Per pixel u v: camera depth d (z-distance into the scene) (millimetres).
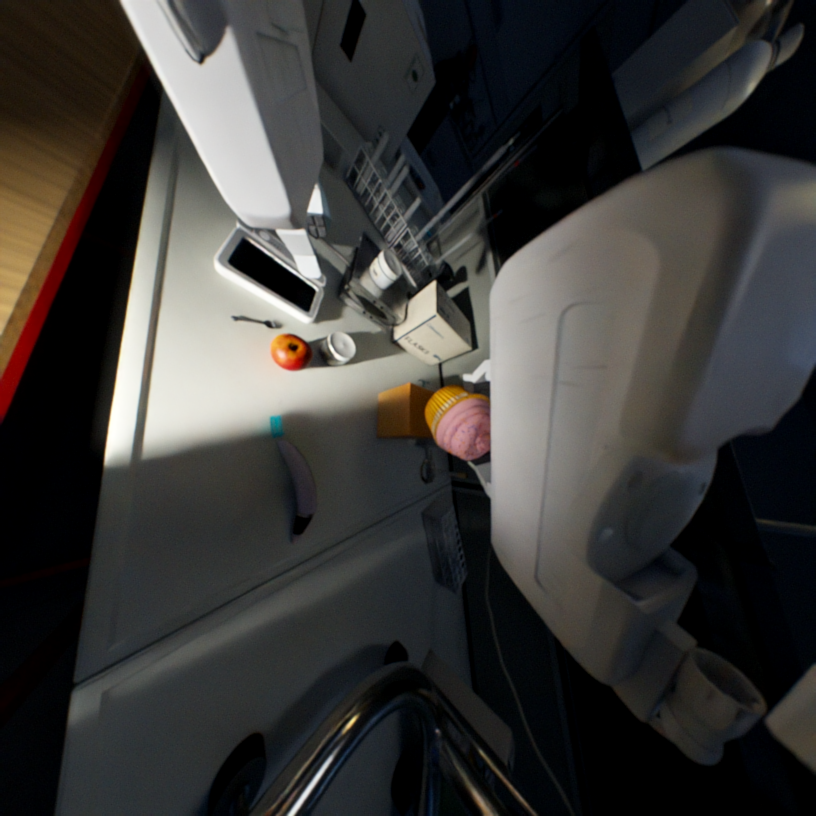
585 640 74
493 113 2044
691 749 58
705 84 341
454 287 747
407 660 413
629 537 56
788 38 302
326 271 440
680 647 57
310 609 316
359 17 486
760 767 327
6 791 467
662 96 393
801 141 1331
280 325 347
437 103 1756
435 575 560
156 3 53
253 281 309
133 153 779
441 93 1724
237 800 208
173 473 230
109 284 690
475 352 671
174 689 208
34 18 197
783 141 1420
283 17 87
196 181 287
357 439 436
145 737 191
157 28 57
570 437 67
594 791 417
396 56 492
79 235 218
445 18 1542
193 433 247
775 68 1381
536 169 549
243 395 292
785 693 238
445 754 336
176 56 61
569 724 452
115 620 188
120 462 202
